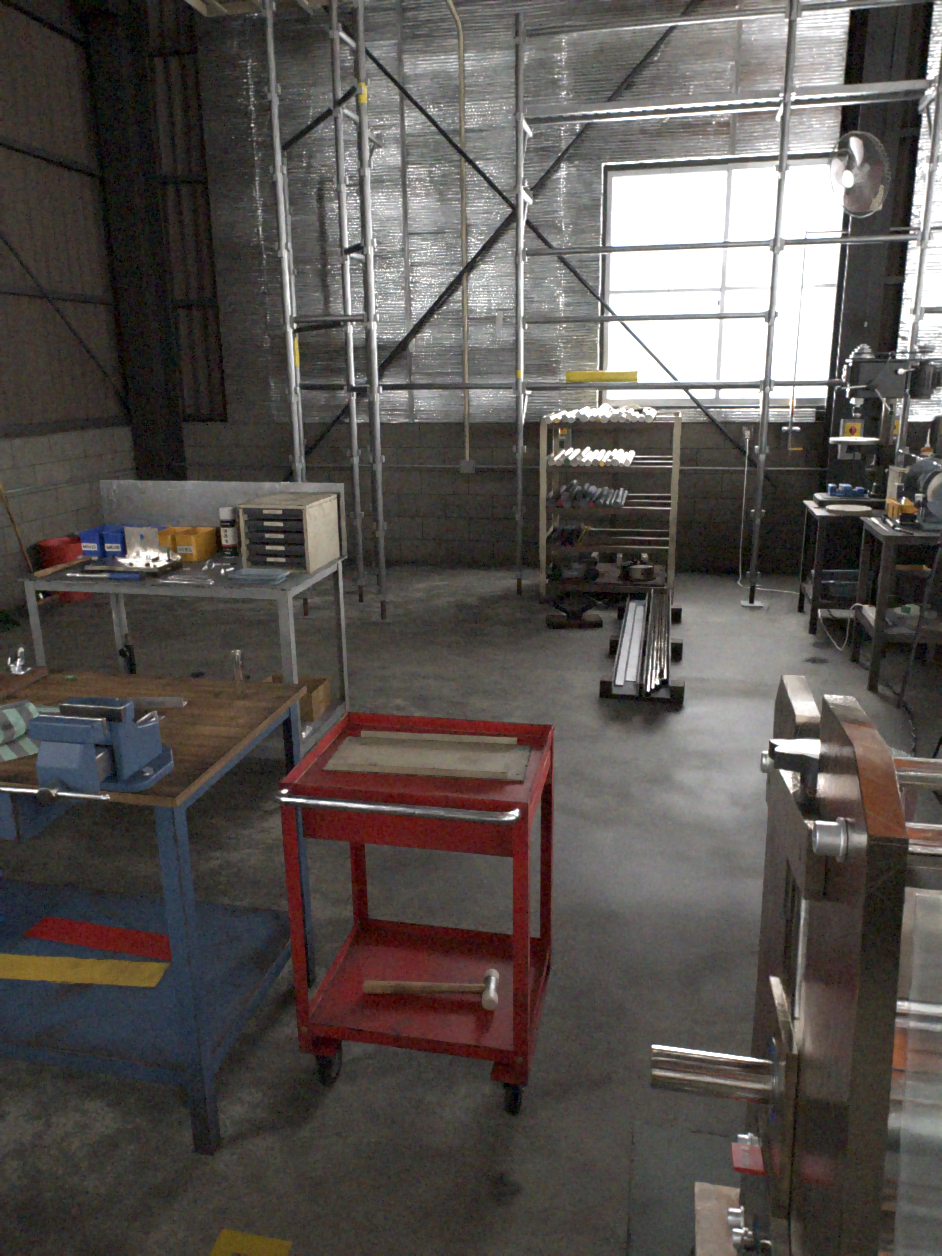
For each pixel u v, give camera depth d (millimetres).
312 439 7876
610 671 5007
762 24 6388
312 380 7737
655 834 3251
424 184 7133
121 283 7469
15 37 6411
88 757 1608
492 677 4936
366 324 5608
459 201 7113
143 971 2212
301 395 7309
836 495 5770
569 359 7257
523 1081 1938
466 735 2119
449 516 7805
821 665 5058
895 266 6693
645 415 5920
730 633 5689
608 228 7027
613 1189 1848
